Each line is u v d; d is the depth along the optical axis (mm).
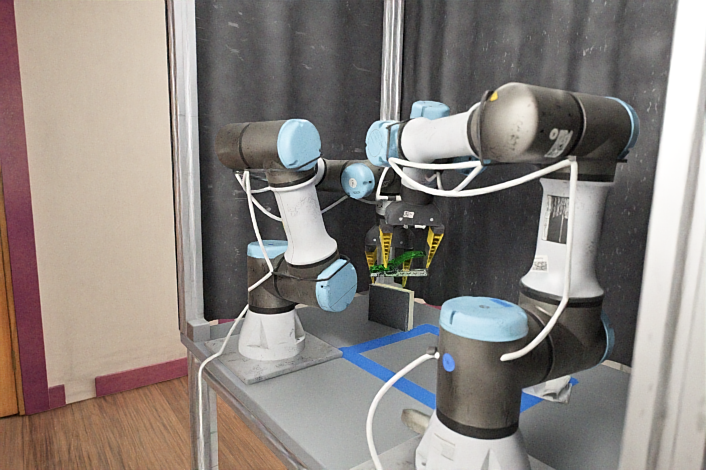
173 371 2292
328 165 863
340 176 841
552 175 488
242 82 995
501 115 426
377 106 1258
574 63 876
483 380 441
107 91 1959
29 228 1846
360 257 1300
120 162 2028
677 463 248
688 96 231
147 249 2149
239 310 1064
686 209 238
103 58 1934
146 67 2038
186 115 890
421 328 1026
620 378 798
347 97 1181
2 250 1847
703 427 237
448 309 466
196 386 954
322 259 717
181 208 900
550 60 910
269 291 807
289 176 659
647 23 770
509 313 455
